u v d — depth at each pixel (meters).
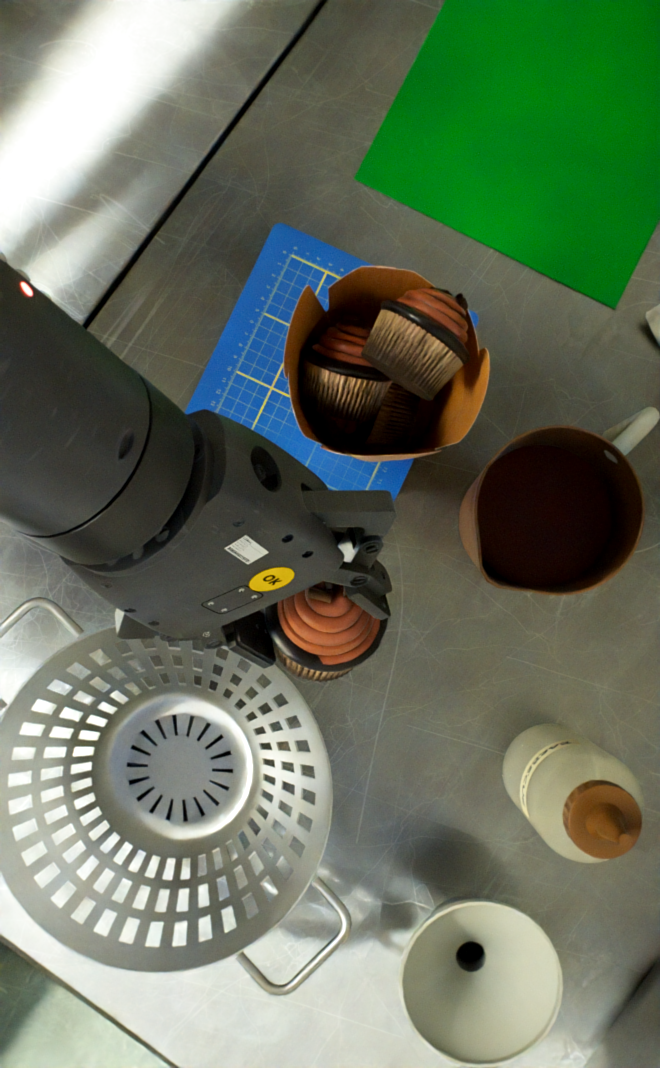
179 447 0.392
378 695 0.801
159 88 0.818
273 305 0.810
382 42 0.819
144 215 0.815
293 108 0.817
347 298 0.699
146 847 0.769
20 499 0.354
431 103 0.815
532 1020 0.711
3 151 0.817
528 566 0.710
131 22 0.820
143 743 0.781
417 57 0.816
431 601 0.804
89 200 0.816
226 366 0.808
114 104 0.818
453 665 0.802
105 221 0.815
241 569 0.450
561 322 0.811
